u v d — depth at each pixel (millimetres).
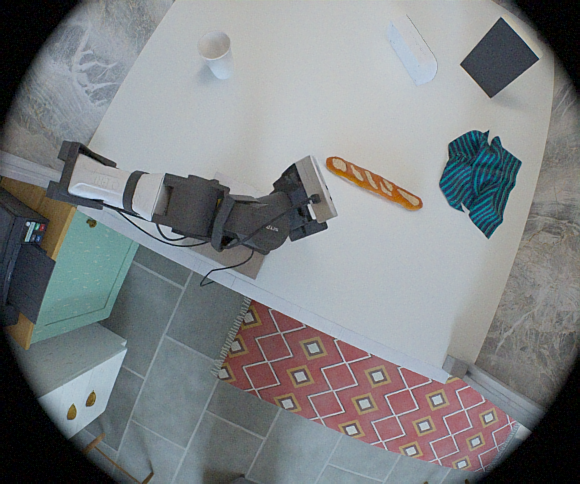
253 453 1366
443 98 660
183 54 669
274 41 671
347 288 620
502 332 565
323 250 627
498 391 460
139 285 1443
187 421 1381
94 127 642
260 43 671
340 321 614
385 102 658
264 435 1375
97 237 1066
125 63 640
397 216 634
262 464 1362
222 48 628
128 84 662
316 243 628
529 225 617
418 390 1392
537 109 660
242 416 1385
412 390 1392
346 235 630
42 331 906
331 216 356
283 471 1358
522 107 660
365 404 1386
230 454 1365
